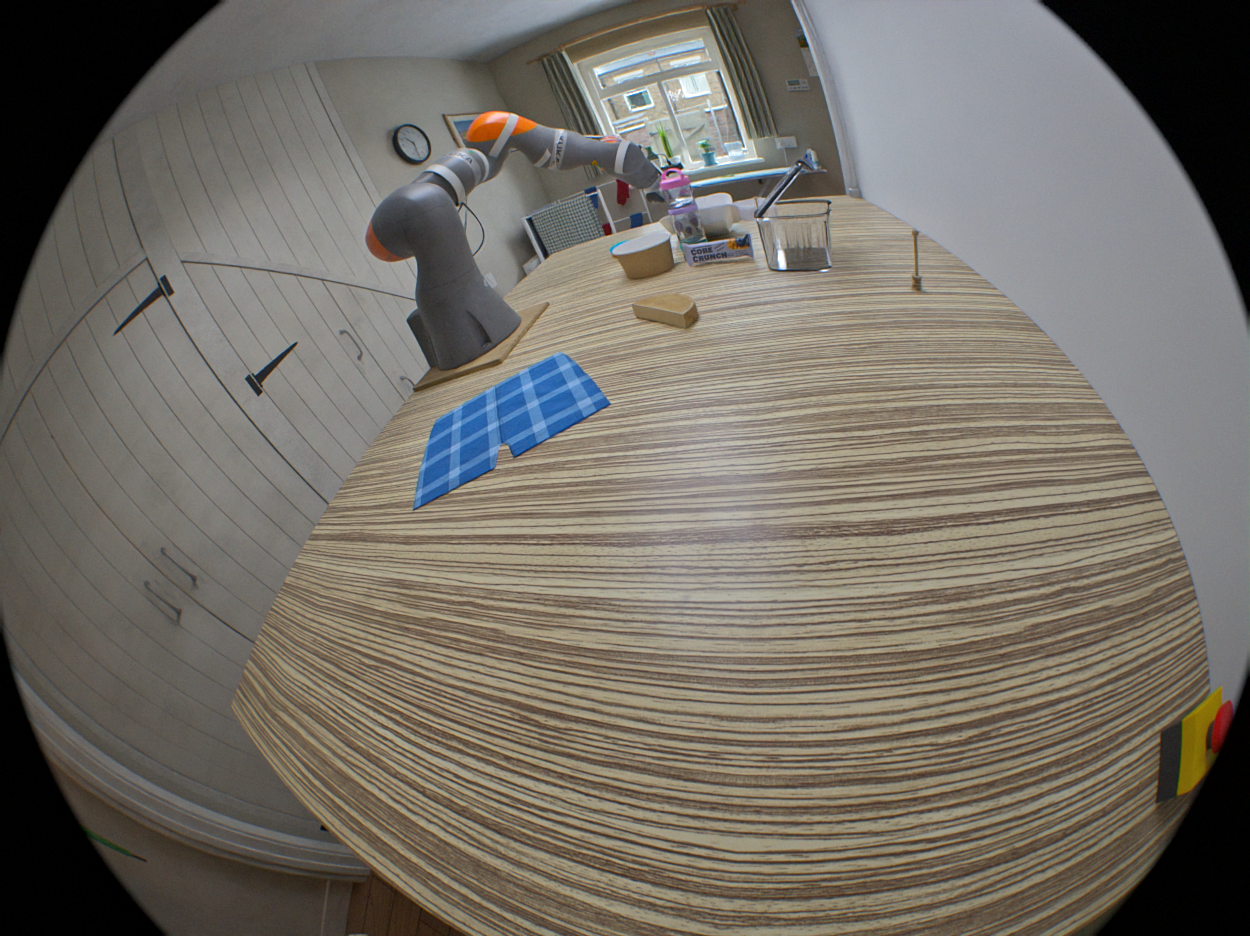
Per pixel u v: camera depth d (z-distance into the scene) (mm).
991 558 228
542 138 782
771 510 337
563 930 152
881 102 529
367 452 755
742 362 500
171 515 570
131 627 382
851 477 329
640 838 195
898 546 270
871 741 191
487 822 223
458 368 831
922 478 299
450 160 660
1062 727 121
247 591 794
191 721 487
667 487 396
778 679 243
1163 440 129
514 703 291
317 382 1069
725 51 1352
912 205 670
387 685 337
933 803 144
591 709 271
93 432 295
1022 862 74
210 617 654
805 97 1556
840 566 280
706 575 317
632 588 332
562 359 677
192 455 642
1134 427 182
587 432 503
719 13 1118
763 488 355
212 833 329
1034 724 137
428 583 417
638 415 492
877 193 866
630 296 803
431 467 586
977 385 338
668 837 191
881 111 559
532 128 754
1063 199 177
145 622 434
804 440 376
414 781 258
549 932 152
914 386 372
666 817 202
